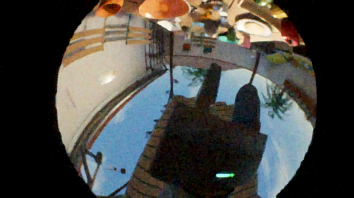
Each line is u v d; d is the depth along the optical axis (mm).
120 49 569
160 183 529
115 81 666
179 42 1476
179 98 2029
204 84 54
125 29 460
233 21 190
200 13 200
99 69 376
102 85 471
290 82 448
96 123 333
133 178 451
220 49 1386
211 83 54
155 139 1047
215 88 54
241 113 69
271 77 1146
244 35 299
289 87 458
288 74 473
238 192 271
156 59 1525
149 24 816
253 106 54
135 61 937
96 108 402
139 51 938
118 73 684
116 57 563
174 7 140
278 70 811
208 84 54
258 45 680
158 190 425
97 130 352
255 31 153
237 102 85
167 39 1456
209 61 3810
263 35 143
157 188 453
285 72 565
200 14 210
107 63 462
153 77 1339
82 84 189
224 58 1489
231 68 4110
